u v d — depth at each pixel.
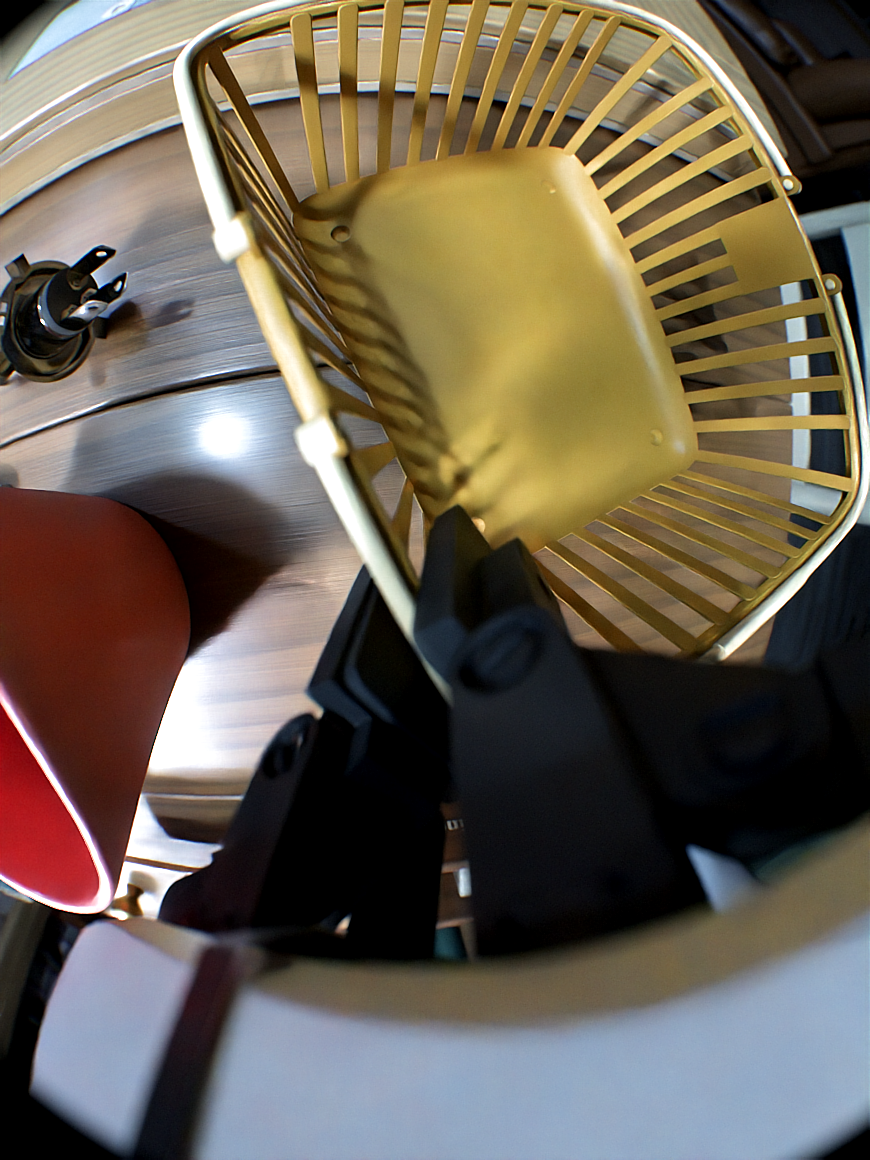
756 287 0.082
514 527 0.137
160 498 0.106
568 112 0.096
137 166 0.065
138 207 0.073
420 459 0.123
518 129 0.101
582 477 0.140
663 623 0.083
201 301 0.094
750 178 0.059
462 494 0.131
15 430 0.079
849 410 0.076
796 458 0.355
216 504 0.113
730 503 0.110
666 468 0.144
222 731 0.130
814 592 1.419
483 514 0.134
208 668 0.124
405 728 0.051
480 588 0.057
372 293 0.107
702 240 0.087
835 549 1.412
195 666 0.122
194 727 0.127
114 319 0.085
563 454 0.136
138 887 0.095
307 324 0.107
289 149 0.084
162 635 0.084
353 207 0.095
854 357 0.067
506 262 0.114
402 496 0.081
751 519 0.175
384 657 0.055
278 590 0.125
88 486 0.096
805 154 0.468
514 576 0.057
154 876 0.096
